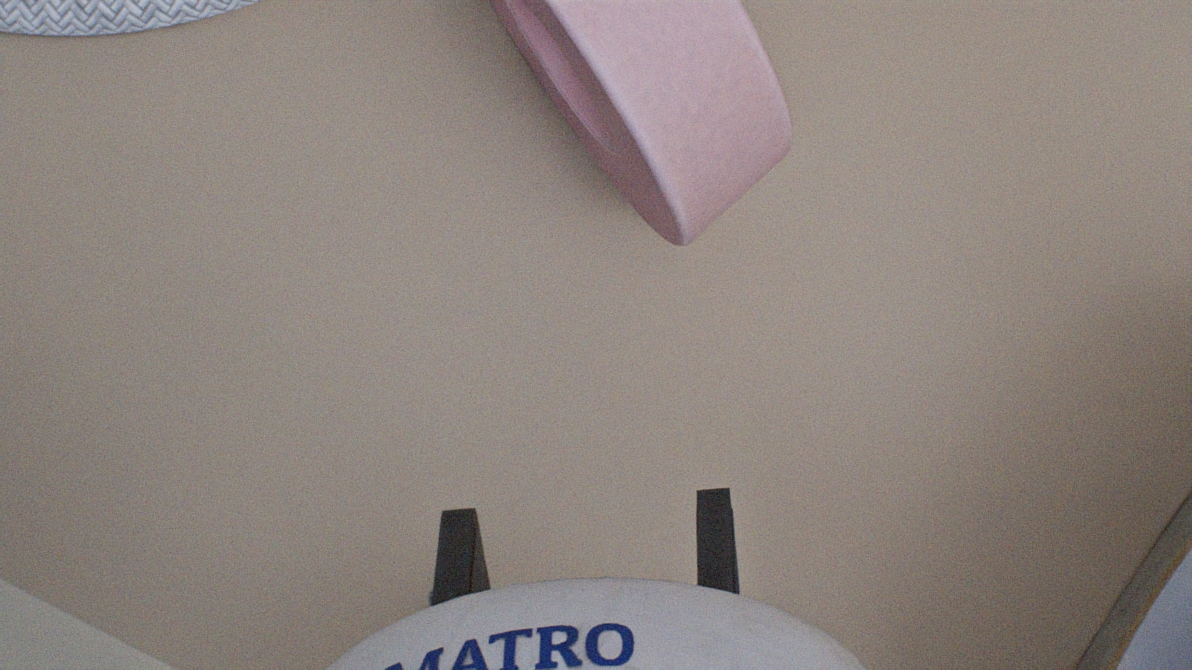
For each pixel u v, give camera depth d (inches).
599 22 12.06
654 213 13.48
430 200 14.68
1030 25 14.99
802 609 14.71
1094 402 14.90
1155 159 15.01
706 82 12.30
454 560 9.29
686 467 14.70
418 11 14.73
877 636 14.73
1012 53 14.97
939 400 14.83
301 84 14.66
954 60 14.94
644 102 12.19
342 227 14.63
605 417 14.69
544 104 14.75
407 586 14.55
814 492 14.75
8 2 14.17
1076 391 14.90
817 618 14.71
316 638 14.50
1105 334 14.93
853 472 14.77
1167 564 14.30
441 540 9.40
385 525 14.56
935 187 14.90
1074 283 14.93
